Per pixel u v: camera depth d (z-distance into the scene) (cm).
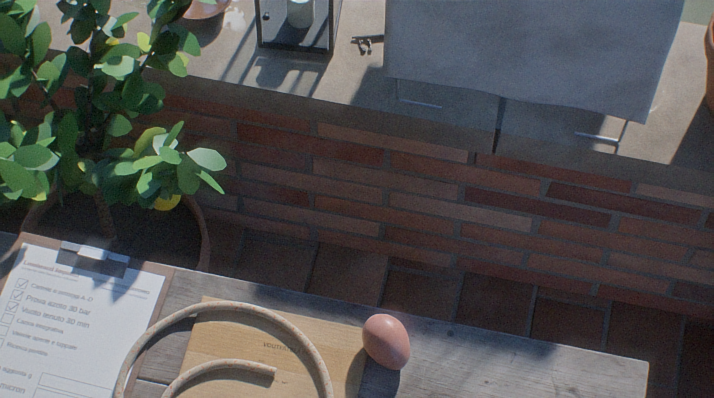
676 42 239.7
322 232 277.9
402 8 203.9
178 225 252.9
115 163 208.0
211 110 247.8
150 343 188.7
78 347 187.9
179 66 215.2
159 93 219.3
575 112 232.2
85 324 189.6
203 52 237.8
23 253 195.0
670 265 259.5
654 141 229.5
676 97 233.9
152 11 204.7
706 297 266.4
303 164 257.1
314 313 191.2
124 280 193.0
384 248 278.1
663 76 236.1
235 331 189.2
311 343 187.3
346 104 233.1
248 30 240.2
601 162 231.2
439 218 263.5
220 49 238.1
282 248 281.2
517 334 272.1
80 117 219.9
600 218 250.7
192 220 253.4
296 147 252.0
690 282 263.6
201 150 196.9
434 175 250.4
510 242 264.9
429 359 187.9
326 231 277.4
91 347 187.9
